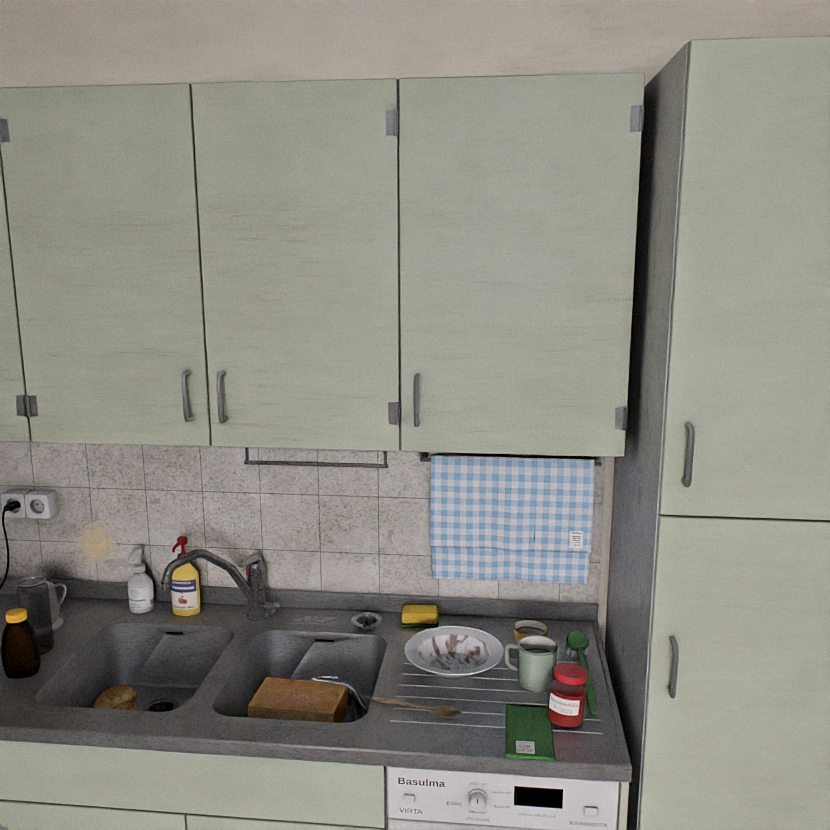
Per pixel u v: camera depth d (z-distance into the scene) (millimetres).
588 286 1595
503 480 1933
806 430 1353
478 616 2092
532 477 1926
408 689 1759
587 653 1888
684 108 1282
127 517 2155
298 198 1620
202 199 1641
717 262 1313
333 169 1601
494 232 1593
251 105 1592
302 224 1630
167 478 2119
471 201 1585
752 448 1369
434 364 1661
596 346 1618
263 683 1848
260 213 1635
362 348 1670
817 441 1355
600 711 1676
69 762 1652
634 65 1796
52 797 1674
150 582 2117
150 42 1897
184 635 2051
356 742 1577
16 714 1673
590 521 1934
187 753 1617
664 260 1410
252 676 1965
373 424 1702
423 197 1594
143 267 1684
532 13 1796
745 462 1376
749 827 1518
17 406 1780
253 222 1640
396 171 1589
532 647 1802
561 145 1546
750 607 1428
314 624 2052
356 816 1605
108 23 1899
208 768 1619
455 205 1590
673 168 1350
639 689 1568
